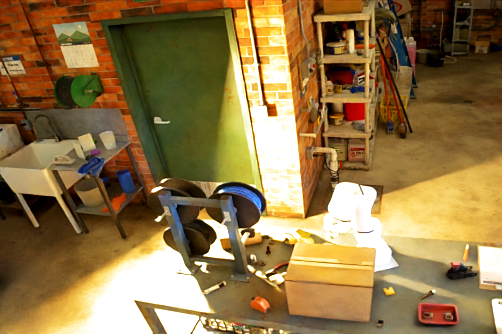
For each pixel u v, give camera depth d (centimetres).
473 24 779.7
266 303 176.2
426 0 777.8
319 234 221.5
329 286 156.5
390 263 193.9
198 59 312.5
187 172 388.0
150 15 282.5
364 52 350.9
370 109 450.1
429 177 399.0
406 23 722.9
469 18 775.0
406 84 544.3
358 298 157.2
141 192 400.4
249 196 179.8
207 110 339.2
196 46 306.1
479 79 633.1
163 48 314.5
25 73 347.6
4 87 365.5
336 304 162.7
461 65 705.6
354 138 434.0
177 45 309.7
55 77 341.6
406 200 369.9
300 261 168.2
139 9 283.0
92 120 359.4
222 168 373.2
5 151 369.3
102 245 359.0
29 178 342.5
